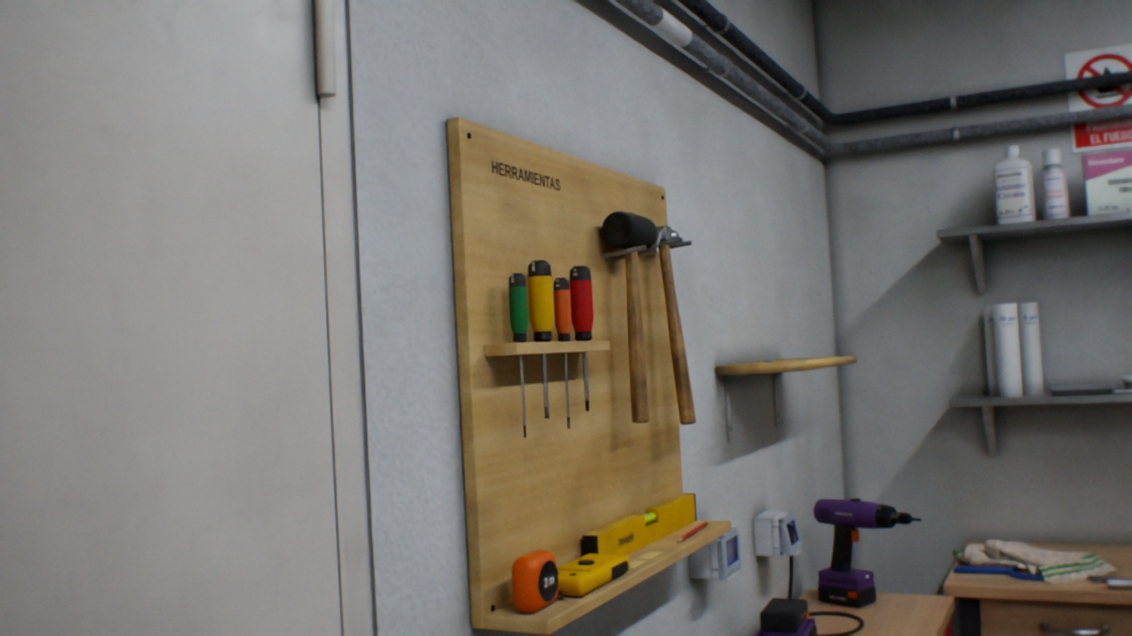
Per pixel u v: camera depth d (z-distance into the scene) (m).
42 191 0.703
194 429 0.813
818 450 2.706
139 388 0.768
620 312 1.541
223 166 0.861
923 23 2.889
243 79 0.889
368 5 1.056
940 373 2.857
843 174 2.994
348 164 1.016
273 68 0.924
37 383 0.690
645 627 1.594
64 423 0.707
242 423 0.861
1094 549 2.595
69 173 0.724
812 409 2.675
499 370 1.209
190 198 0.826
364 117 1.038
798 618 1.869
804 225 2.733
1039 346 2.666
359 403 1.007
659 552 1.451
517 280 1.198
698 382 1.889
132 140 0.776
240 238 0.874
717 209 2.062
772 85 2.532
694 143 1.962
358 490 0.996
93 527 0.722
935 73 2.872
